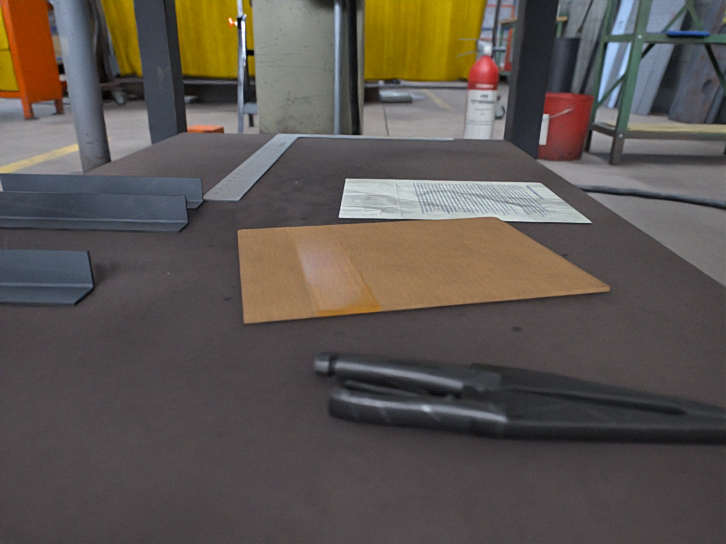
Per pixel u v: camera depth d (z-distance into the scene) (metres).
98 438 0.272
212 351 0.353
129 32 3.979
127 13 3.908
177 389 0.313
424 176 0.868
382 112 4.210
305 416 0.292
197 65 4.152
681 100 3.986
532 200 0.727
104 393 0.308
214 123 3.394
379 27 3.926
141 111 3.960
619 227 0.627
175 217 0.601
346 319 0.398
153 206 0.597
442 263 0.491
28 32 3.311
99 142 1.714
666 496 0.243
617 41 2.301
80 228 0.577
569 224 0.634
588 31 6.355
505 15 9.621
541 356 0.354
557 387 0.300
